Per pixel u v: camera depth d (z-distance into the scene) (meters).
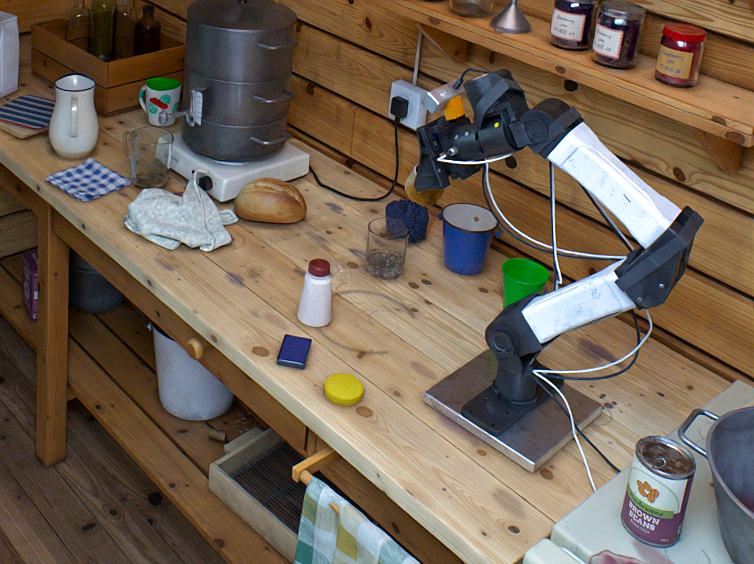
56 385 2.418
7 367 2.816
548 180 1.961
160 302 1.952
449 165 1.555
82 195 2.117
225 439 2.296
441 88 1.562
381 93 2.284
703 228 1.726
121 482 2.443
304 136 2.519
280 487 2.174
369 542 1.411
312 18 2.430
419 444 1.503
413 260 2.001
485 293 1.908
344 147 2.404
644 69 1.686
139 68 2.575
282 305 1.818
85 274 2.671
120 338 2.629
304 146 2.470
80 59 2.579
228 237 1.989
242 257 1.963
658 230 1.366
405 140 2.245
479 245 1.938
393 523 1.518
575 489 1.440
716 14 1.658
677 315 1.786
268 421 1.734
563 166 1.436
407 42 2.200
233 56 2.104
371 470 1.463
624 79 1.596
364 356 1.695
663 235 1.350
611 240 1.870
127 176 2.248
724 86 1.636
